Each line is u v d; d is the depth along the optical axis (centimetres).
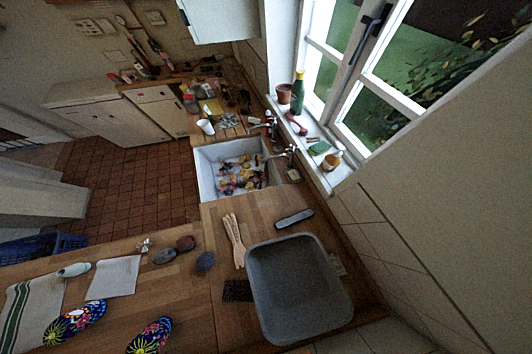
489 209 18.7
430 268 29.9
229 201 76.8
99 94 142.8
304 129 70.5
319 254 56.0
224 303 55.8
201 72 147.7
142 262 63.2
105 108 153.4
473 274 23.1
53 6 116.0
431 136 21.5
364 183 39.2
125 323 53.4
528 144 14.4
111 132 181.6
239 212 73.7
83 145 220.8
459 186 20.6
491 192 18.0
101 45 132.7
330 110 63.5
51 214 138.9
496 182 17.3
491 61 23.3
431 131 21.3
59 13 119.7
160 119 181.3
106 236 153.5
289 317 49.6
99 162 203.6
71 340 51.4
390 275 42.3
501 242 18.8
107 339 51.4
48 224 154.7
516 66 13.5
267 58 72.2
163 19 127.0
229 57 164.0
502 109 15.1
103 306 54.9
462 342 28.5
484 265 21.3
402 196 29.8
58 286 58.4
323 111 67.3
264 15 57.9
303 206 74.7
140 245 60.9
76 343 51.0
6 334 52.0
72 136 222.7
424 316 35.6
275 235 67.8
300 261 62.1
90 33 123.1
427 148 22.6
